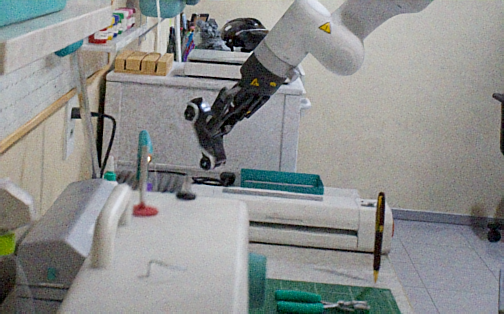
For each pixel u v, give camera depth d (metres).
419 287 3.852
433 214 4.852
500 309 1.493
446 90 4.829
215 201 0.792
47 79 1.469
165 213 0.746
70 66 1.657
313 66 4.889
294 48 1.691
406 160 4.862
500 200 4.824
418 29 4.830
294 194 1.715
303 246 1.654
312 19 1.668
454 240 4.553
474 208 4.838
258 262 0.758
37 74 1.395
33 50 0.559
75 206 1.370
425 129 4.847
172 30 4.087
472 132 4.824
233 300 0.568
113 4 2.107
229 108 1.759
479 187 4.832
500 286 1.603
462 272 4.076
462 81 4.819
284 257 1.586
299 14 1.677
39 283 1.213
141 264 0.621
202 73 2.181
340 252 1.633
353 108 4.878
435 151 4.846
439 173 4.848
